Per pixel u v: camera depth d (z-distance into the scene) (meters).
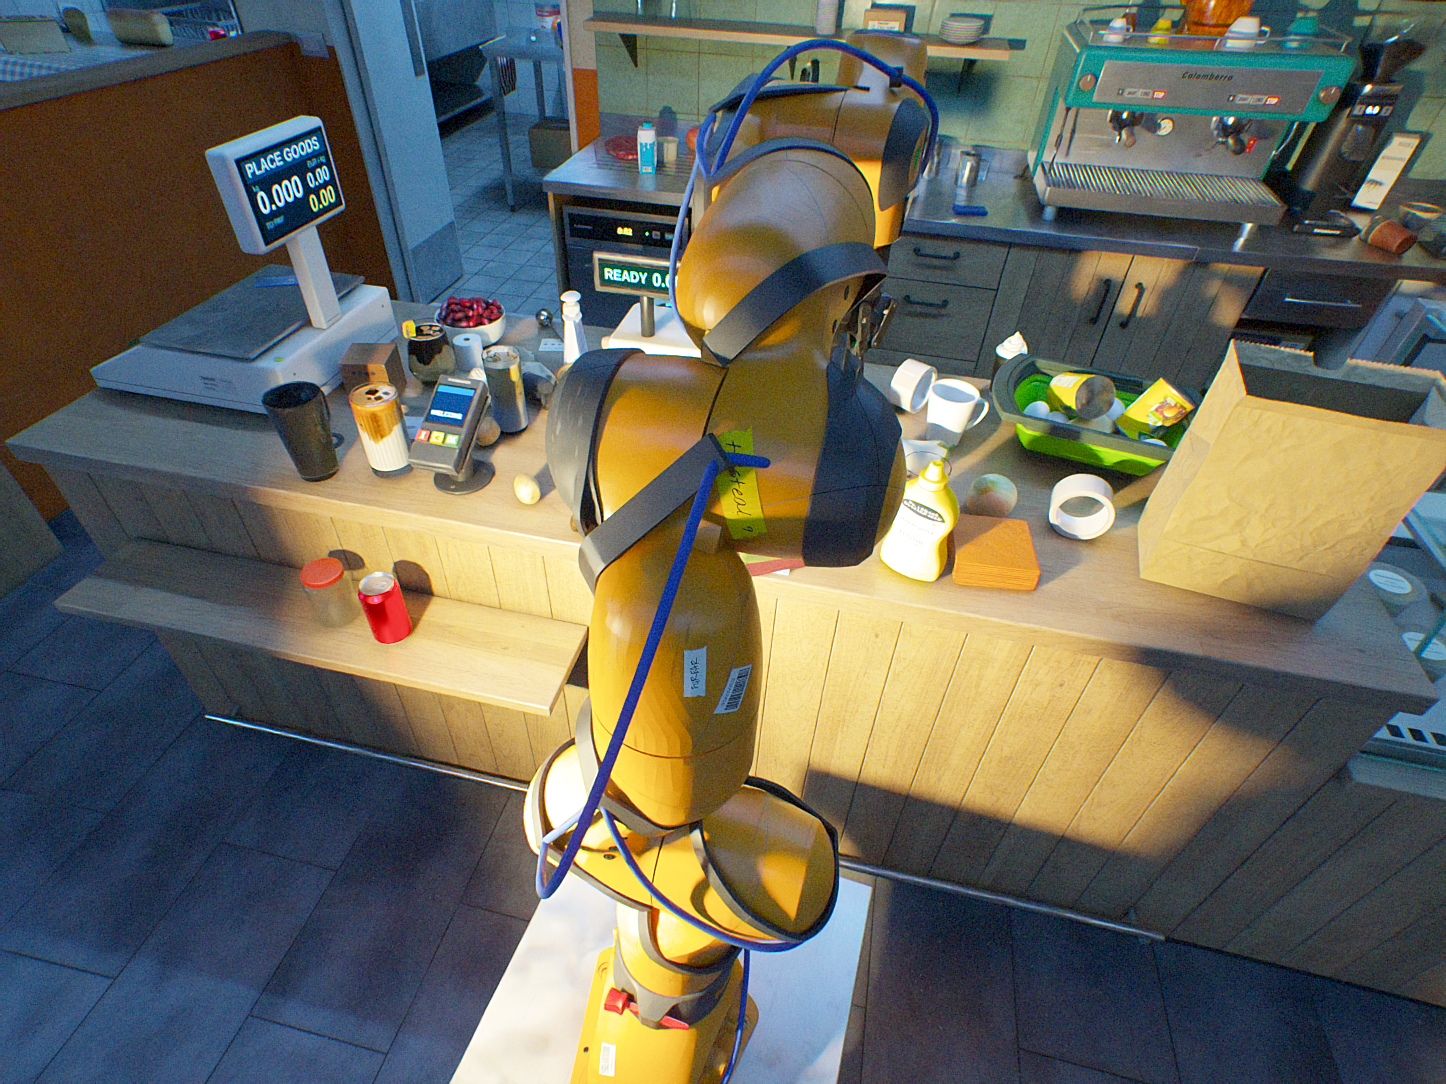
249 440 1.399
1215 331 2.485
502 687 1.272
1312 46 2.176
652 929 0.667
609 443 0.438
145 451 1.364
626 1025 0.739
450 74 6.844
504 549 1.303
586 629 1.376
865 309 0.866
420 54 3.530
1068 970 1.643
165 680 2.141
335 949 1.631
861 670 1.297
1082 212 2.540
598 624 0.433
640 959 0.684
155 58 2.643
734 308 0.423
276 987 1.575
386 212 3.559
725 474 0.421
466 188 5.342
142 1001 1.553
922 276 2.581
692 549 0.430
